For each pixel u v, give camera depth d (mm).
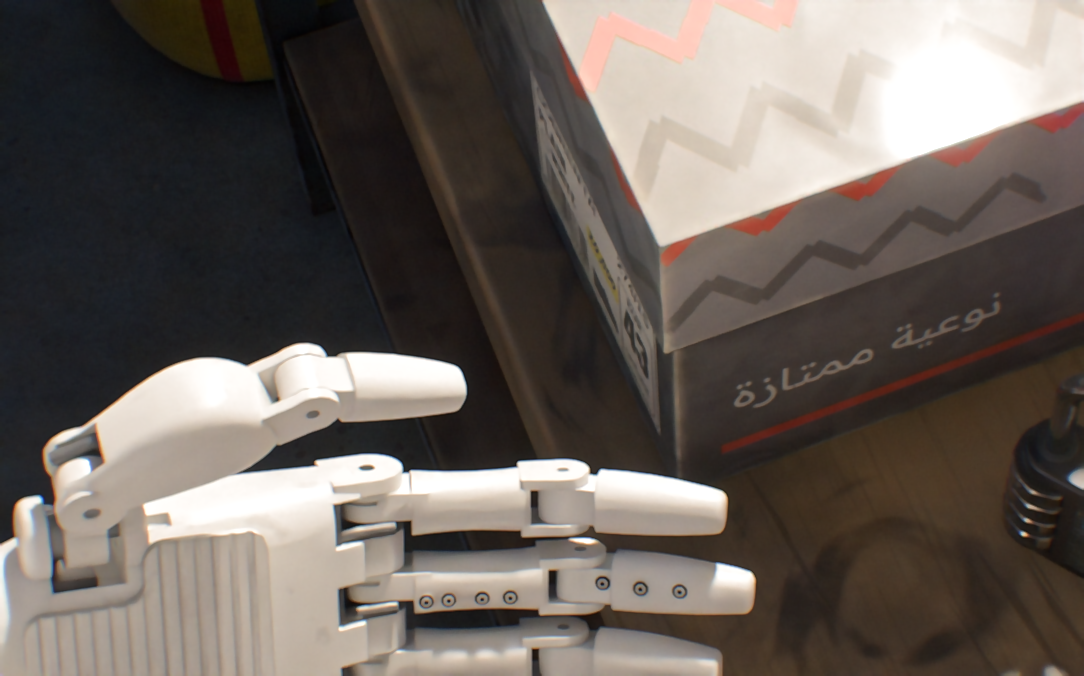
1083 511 637
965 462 687
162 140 1833
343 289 1754
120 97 1856
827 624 664
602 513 570
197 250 1780
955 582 668
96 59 1877
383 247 1524
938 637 660
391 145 1563
